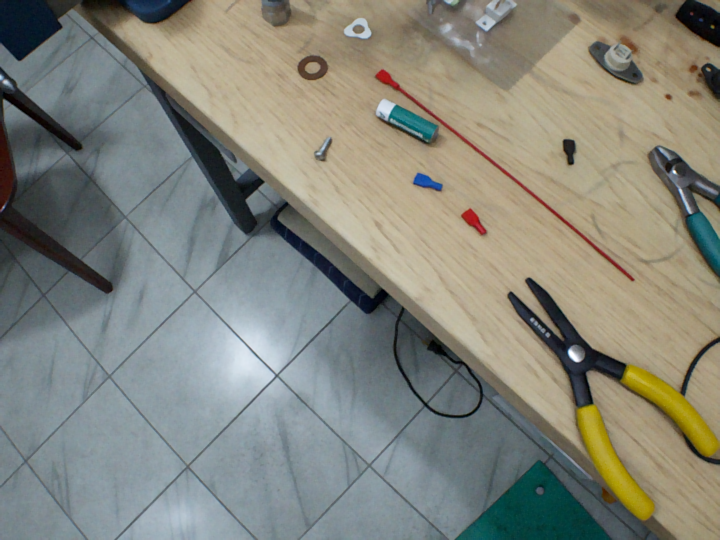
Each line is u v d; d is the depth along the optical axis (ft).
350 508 3.810
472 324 1.173
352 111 1.331
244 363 4.125
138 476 3.872
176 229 4.453
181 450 3.932
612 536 3.719
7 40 1.220
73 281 4.326
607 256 1.208
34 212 4.518
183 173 4.606
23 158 4.683
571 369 1.117
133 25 1.429
